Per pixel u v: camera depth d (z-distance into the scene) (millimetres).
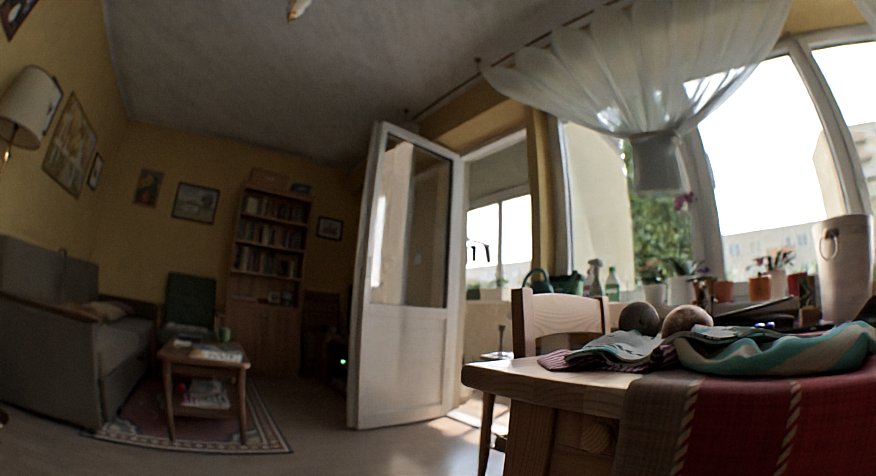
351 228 3932
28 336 562
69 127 1087
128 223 2266
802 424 70
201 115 2514
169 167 2583
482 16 1586
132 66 1558
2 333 428
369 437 1750
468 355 4405
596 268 1275
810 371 91
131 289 2244
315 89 2345
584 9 1384
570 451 235
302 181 3581
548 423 253
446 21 1652
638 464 147
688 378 171
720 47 1004
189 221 2721
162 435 1060
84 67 1002
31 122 477
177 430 1180
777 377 116
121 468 646
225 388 1677
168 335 1905
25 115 427
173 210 2595
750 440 94
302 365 3248
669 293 1162
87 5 668
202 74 1931
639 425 156
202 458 1022
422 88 2356
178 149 2647
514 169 3698
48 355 635
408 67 2110
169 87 1979
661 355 224
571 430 240
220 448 1170
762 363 125
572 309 648
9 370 422
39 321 626
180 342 1460
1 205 507
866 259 202
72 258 1352
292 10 1100
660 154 986
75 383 718
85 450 591
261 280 3172
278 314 2987
